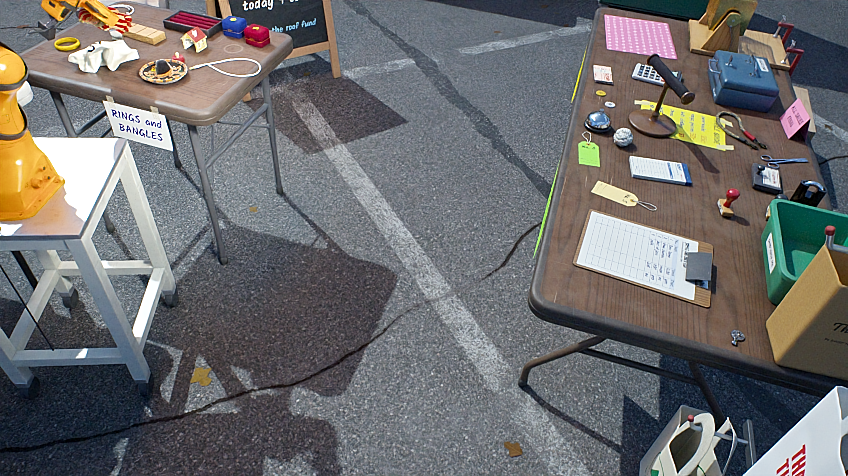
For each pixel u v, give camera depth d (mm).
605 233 1486
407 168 2859
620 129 1781
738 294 1369
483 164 2925
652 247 1460
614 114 1923
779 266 1300
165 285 2073
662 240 1482
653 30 2434
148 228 1886
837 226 1457
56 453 1733
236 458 1759
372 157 2904
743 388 2065
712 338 1268
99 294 1551
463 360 2069
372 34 3900
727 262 1446
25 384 1795
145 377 1824
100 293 1548
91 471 1702
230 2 2936
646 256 1435
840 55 4169
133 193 1785
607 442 1879
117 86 1839
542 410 1947
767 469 872
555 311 1299
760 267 1441
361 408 1907
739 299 1358
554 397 1986
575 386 2023
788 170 1756
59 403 1848
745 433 1167
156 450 1760
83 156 1621
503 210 2678
